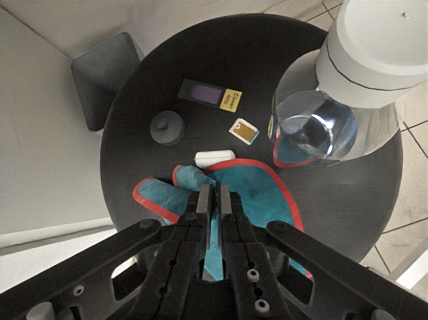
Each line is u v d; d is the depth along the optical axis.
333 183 0.199
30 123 0.455
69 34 0.640
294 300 0.076
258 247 0.066
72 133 0.563
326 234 0.195
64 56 0.674
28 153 0.422
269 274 0.056
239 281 0.054
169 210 0.165
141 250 0.077
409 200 0.703
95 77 0.699
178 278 0.055
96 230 0.517
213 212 0.122
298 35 0.238
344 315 0.061
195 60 0.256
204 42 0.260
